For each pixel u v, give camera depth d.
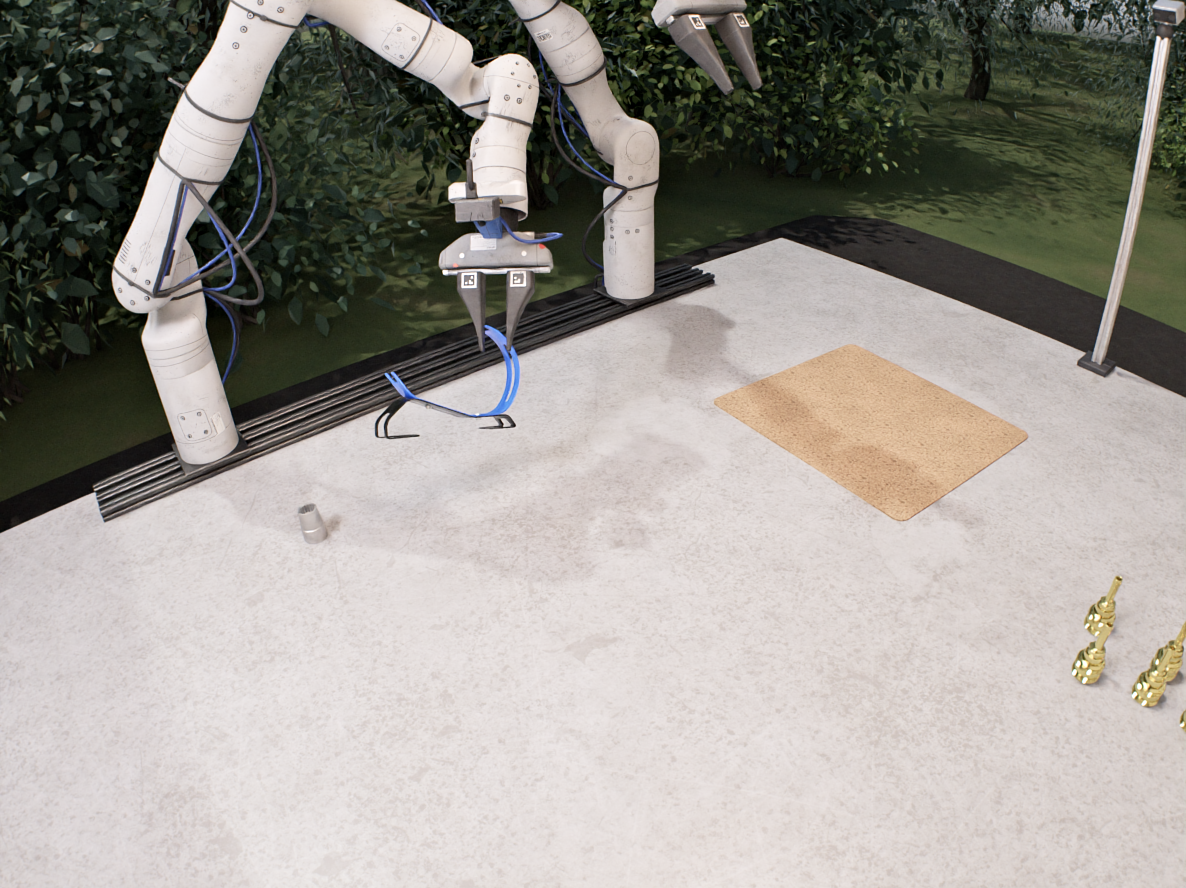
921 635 0.793
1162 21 0.938
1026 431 1.108
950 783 0.639
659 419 1.171
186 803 0.638
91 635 0.815
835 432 1.121
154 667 0.779
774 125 4.919
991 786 0.630
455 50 0.871
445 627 0.836
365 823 0.634
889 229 4.411
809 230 4.390
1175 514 0.922
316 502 1.028
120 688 0.751
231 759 0.685
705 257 4.046
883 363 1.291
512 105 0.918
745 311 1.481
